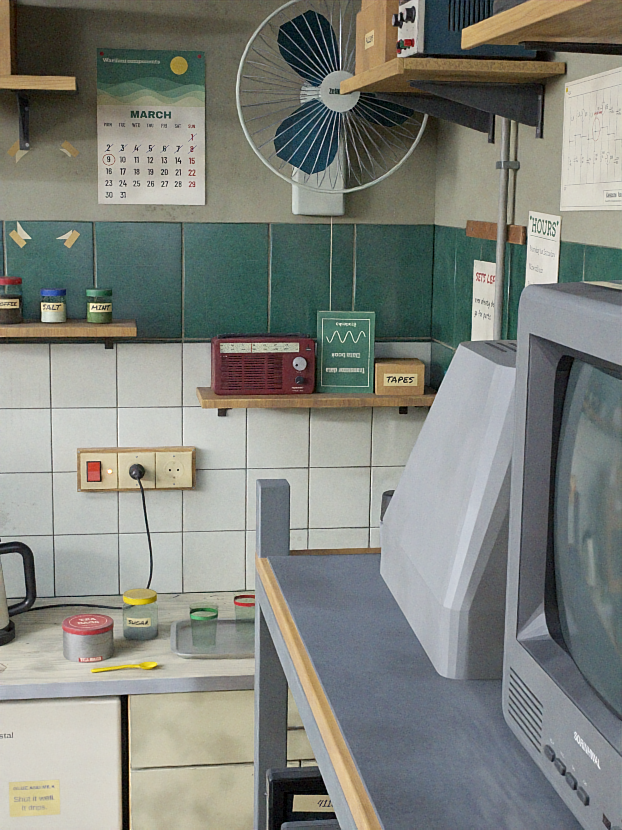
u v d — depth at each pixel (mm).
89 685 2595
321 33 2980
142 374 3052
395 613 1277
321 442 3144
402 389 2999
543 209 2320
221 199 3012
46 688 2583
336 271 3081
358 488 3178
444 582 1122
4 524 3065
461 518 1129
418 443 1341
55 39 2898
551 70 2186
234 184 3011
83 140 2944
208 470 3115
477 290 2734
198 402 3083
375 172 3054
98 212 2976
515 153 2475
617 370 786
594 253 2080
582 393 850
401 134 2872
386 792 900
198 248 3024
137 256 3007
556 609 941
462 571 1108
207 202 3009
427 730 1003
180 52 2939
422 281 3116
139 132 2956
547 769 888
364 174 3051
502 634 1106
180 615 2995
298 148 2747
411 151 2838
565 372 911
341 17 2981
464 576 1106
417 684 1096
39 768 2651
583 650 843
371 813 876
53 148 2937
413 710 1041
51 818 2674
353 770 940
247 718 2670
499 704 1056
